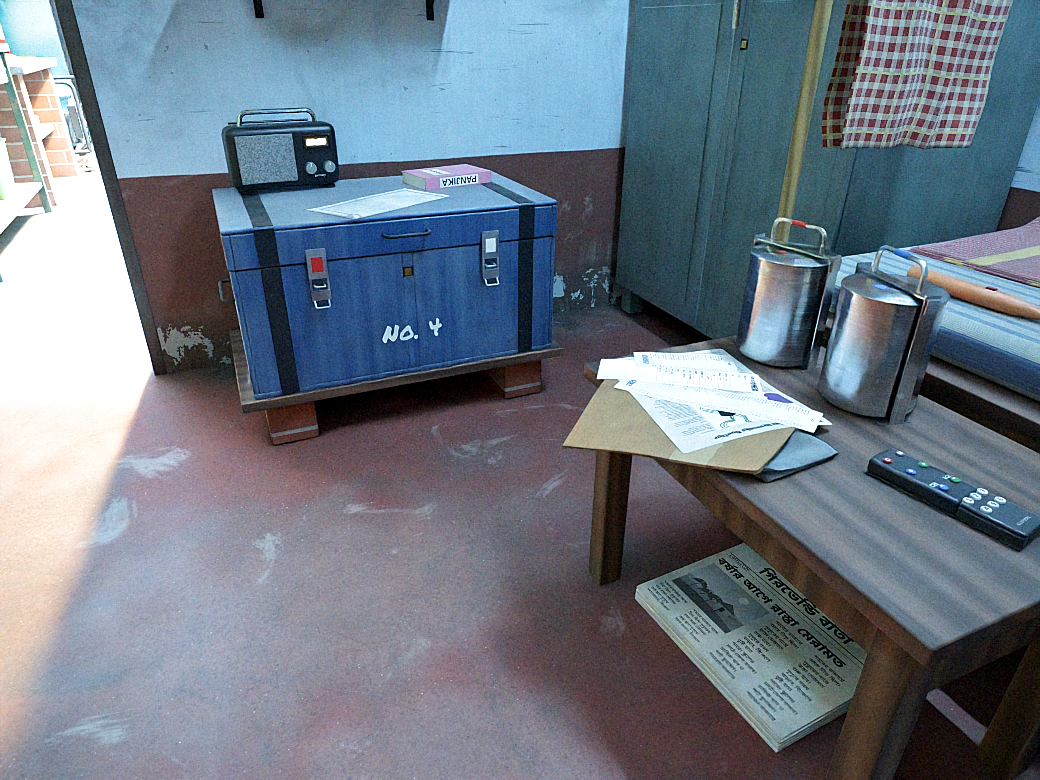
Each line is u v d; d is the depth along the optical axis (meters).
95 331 2.262
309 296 1.503
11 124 3.632
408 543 1.334
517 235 1.639
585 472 1.554
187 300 1.924
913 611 0.620
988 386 0.975
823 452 0.832
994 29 1.227
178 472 1.543
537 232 1.657
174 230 1.836
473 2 1.893
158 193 1.784
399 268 1.559
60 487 1.489
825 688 1.010
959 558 0.683
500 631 1.139
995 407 0.931
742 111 1.716
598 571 1.224
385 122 1.934
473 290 1.658
